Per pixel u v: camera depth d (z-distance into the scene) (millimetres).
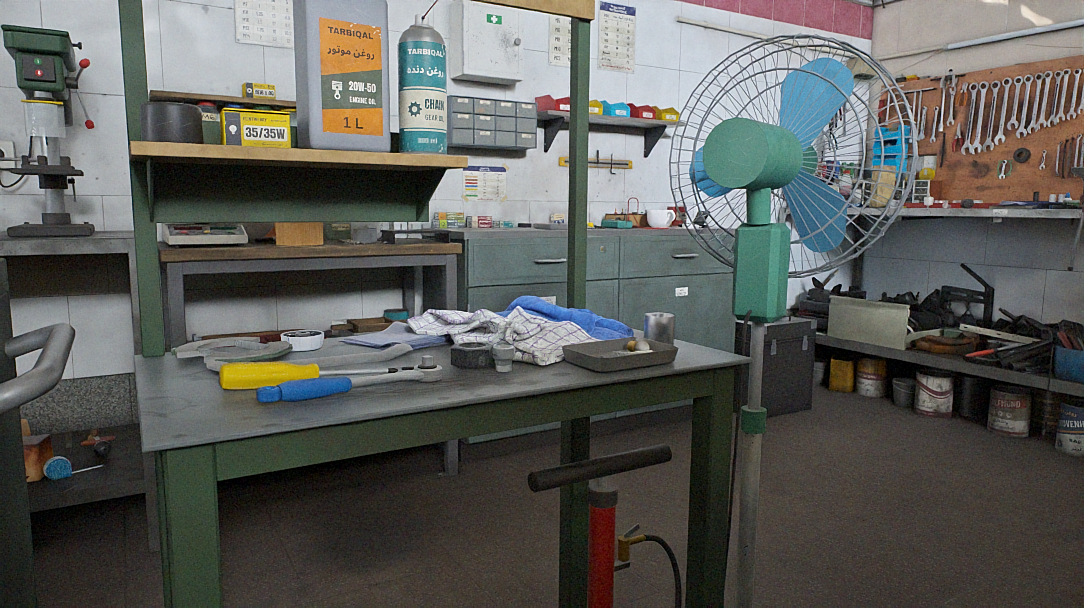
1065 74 3386
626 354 859
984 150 3710
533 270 2737
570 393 799
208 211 913
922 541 2129
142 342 893
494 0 1066
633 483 2556
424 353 935
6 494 775
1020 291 3661
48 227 1915
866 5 4215
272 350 869
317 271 2765
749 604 1294
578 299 1225
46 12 2238
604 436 3075
